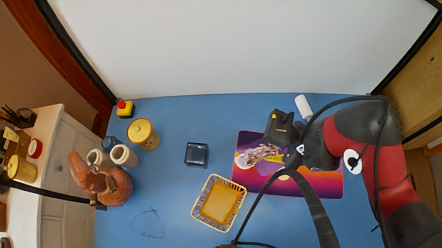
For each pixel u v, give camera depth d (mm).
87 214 760
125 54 582
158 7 437
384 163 207
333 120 279
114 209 616
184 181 680
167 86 783
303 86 821
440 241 74
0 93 506
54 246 461
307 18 487
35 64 779
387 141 196
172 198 649
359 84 792
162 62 647
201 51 615
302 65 690
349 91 852
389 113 190
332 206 630
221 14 482
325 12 457
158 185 669
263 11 474
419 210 133
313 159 301
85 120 1432
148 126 647
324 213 65
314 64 682
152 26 495
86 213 754
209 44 588
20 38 589
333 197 644
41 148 532
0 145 423
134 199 640
